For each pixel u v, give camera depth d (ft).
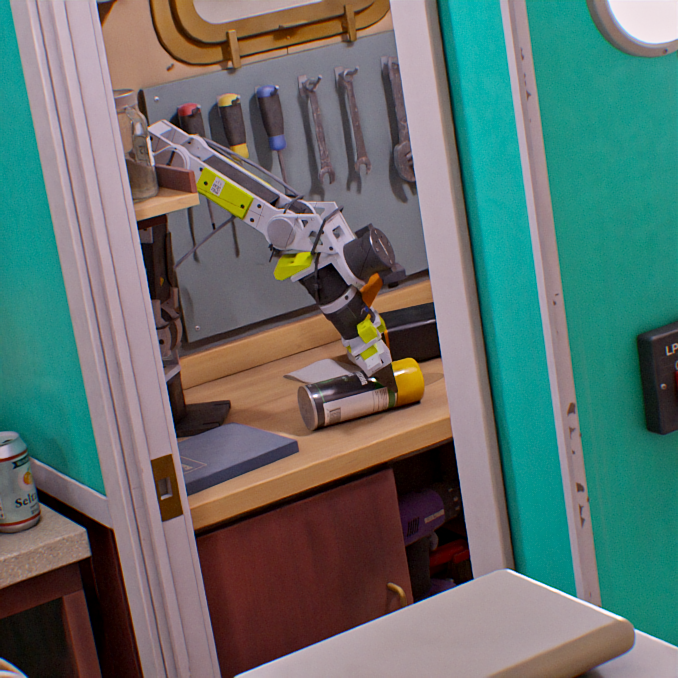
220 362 10.223
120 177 7.613
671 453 5.336
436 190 5.262
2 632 9.316
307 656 1.847
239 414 9.594
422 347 9.924
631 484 5.277
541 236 4.979
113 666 8.651
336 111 10.377
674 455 5.343
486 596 1.917
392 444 8.950
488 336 5.320
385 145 10.574
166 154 8.978
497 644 1.808
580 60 4.961
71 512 8.554
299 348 10.465
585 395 5.142
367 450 8.882
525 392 5.240
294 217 8.877
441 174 5.219
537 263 5.017
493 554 5.527
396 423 9.090
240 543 8.641
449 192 5.210
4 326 8.634
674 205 5.202
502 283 5.191
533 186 4.945
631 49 4.996
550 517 5.302
